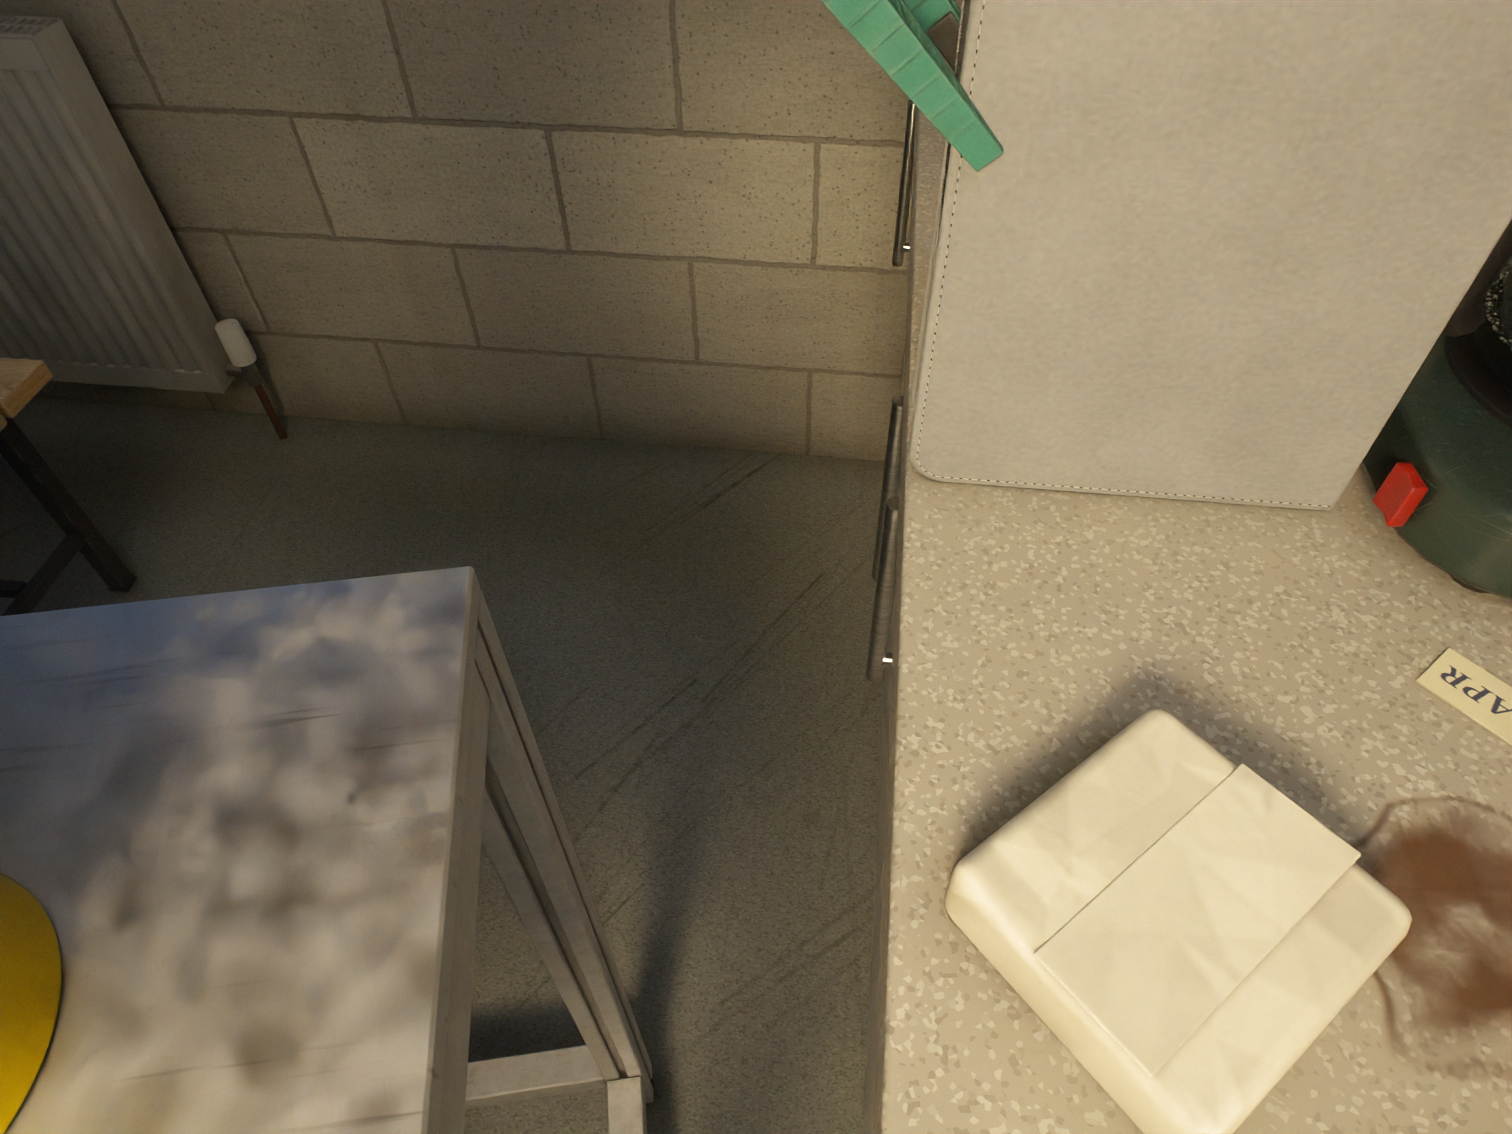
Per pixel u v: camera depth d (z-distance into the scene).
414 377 1.784
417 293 1.641
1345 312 0.346
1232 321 0.354
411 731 0.385
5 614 1.384
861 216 1.440
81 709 0.393
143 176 1.535
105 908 0.338
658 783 1.354
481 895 1.247
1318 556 0.403
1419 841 0.317
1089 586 0.393
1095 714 0.352
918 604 0.387
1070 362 0.376
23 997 0.305
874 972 0.970
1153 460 0.408
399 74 1.363
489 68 1.342
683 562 1.633
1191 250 0.336
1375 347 0.355
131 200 1.481
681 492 1.747
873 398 1.692
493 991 1.167
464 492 1.751
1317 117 0.298
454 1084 0.333
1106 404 0.389
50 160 1.421
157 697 0.397
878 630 0.619
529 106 1.375
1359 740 0.344
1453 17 0.274
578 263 1.559
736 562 1.632
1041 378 0.383
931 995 0.286
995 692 0.358
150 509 1.726
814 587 1.594
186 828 0.358
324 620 0.424
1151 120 0.305
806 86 1.309
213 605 0.430
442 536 1.677
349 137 1.444
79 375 1.743
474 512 1.716
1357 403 0.374
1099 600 0.388
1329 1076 0.271
